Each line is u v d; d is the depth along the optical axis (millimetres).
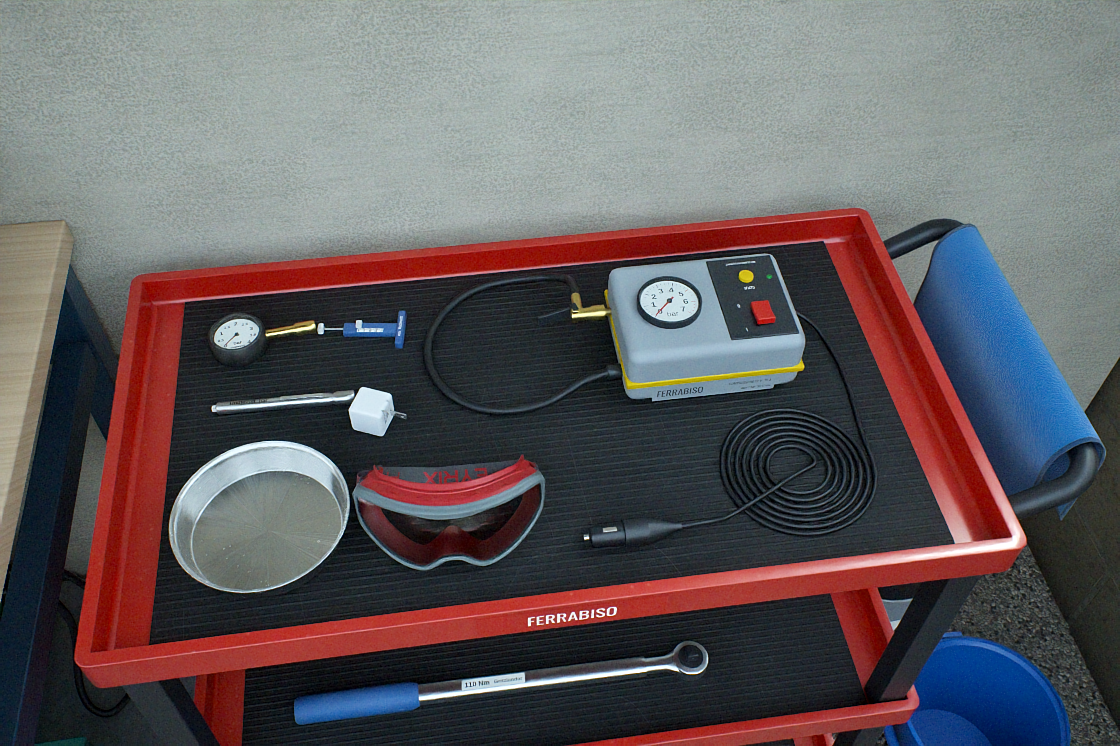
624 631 1261
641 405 1043
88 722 1469
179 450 1005
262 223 1150
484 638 1254
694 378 1017
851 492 981
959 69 1126
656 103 1102
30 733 931
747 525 958
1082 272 1410
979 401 1078
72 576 1491
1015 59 1126
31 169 1059
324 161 1099
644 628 1264
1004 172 1250
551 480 987
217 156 1076
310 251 1190
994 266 1076
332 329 1095
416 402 1043
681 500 974
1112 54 1140
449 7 987
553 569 929
